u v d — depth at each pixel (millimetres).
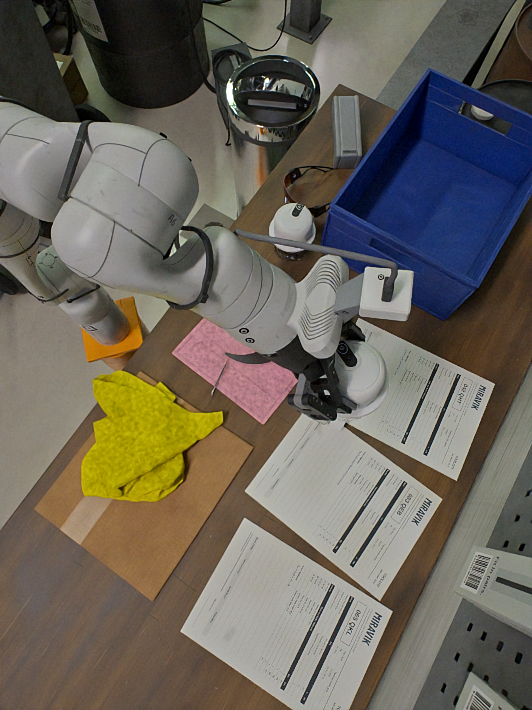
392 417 876
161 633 766
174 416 851
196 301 329
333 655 754
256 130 1407
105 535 810
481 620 551
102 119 2037
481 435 866
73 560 802
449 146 1047
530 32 1502
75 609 778
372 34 2409
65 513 822
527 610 392
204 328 931
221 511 826
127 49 1960
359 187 945
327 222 877
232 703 735
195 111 2254
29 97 1671
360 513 822
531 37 1495
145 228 280
